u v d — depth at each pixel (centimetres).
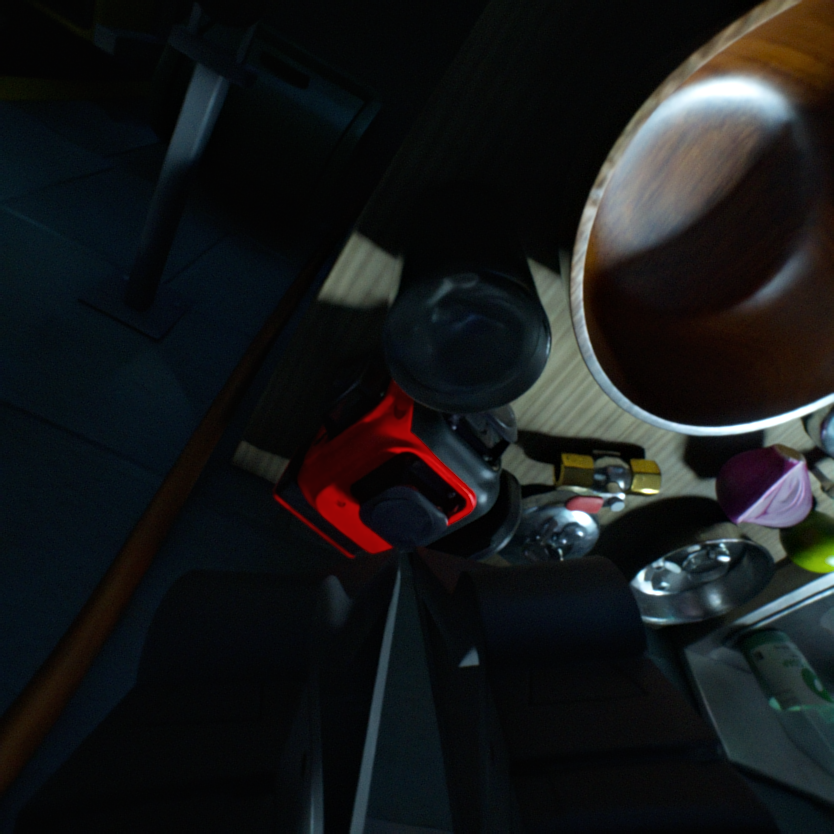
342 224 84.1
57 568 27.1
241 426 44.3
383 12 89.1
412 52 93.2
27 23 70.7
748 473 33.8
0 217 45.0
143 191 63.8
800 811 47.4
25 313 38.7
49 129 62.1
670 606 47.0
